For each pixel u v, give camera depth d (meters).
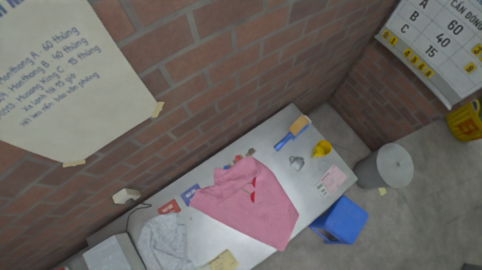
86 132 0.386
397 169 1.277
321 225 1.243
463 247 1.348
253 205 0.941
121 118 0.431
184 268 0.820
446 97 0.907
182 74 0.453
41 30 0.189
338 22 0.715
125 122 0.451
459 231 1.423
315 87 1.307
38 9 0.169
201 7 0.335
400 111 1.295
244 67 0.592
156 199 0.959
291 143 1.067
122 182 0.687
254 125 1.140
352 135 1.910
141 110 0.456
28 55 0.197
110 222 0.962
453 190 1.606
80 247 0.989
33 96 0.243
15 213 0.388
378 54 1.215
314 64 0.937
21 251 0.548
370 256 1.441
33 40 0.190
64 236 0.718
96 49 0.269
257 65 0.628
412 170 1.287
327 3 0.559
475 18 0.572
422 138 1.867
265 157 1.040
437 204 1.567
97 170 0.524
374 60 1.273
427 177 1.689
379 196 1.653
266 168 0.996
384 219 1.563
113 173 0.597
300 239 1.545
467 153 1.760
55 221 0.570
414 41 0.924
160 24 0.313
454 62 0.772
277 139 1.078
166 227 0.886
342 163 1.013
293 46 0.665
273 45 0.587
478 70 0.672
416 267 1.347
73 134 0.363
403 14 0.891
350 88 1.654
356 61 1.427
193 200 0.939
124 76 0.348
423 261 1.360
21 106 0.237
